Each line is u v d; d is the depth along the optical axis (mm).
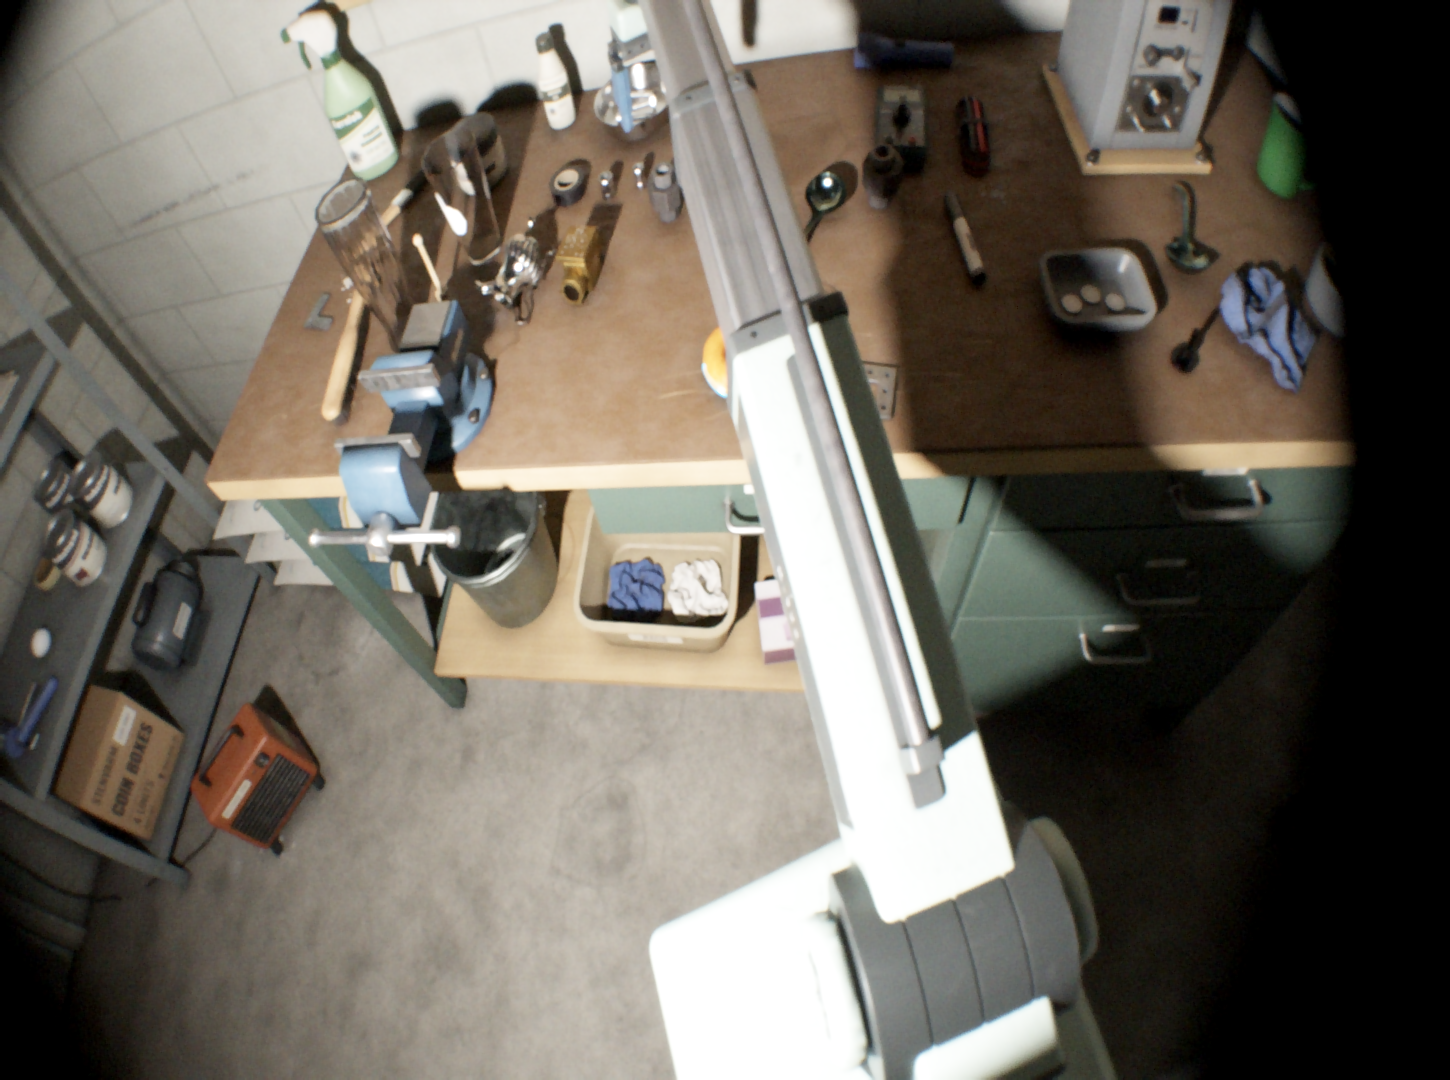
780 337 477
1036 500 780
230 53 1223
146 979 1508
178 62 1240
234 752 1480
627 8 758
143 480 1586
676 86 574
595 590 1462
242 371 1936
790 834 1376
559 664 1476
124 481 1548
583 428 836
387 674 1777
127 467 1630
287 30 1056
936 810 385
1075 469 699
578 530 1630
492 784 1572
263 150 1381
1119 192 819
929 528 849
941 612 415
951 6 1024
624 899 1390
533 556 1413
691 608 1449
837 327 474
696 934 557
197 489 2128
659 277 933
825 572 431
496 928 1417
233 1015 1431
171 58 1234
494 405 890
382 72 1235
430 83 1243
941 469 731
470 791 1575
